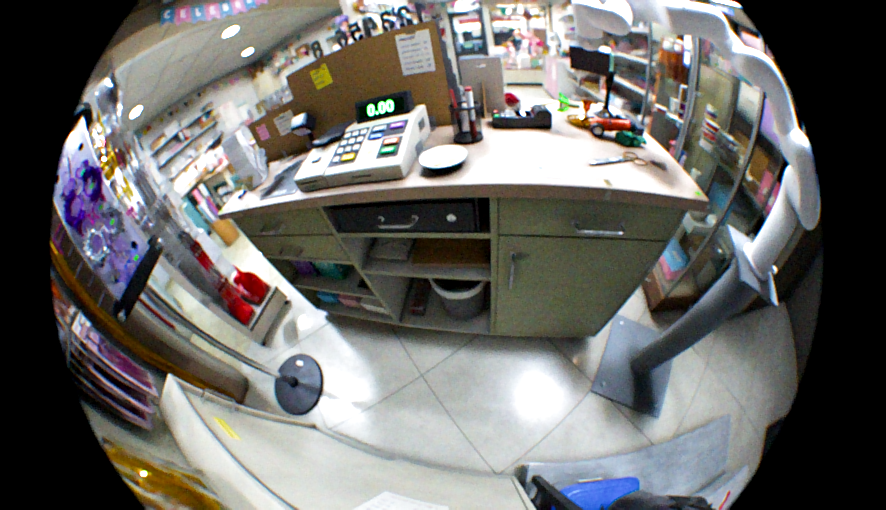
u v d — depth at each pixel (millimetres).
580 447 648
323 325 1324
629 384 745
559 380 885
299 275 1164
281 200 583
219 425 285
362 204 579
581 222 474
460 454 758
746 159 227
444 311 1172
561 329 899
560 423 752
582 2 250
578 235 504
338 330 1285
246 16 1103
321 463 415
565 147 481
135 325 396
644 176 366
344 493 268
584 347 951
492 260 640
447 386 984
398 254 823
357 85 610
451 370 1034
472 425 840
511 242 572
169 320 1173
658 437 510
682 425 474
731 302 274
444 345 1127
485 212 620
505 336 1094
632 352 838
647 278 998
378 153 493
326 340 1249
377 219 602
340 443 717
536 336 996
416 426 874
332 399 1002
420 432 853
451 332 1168
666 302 845
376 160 485
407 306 1231
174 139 2001
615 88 1924
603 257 537
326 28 2774
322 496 223
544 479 479
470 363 1040
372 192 498
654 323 893
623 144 458
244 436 324
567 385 858
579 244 525
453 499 355
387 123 536
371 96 638
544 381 901
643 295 1018
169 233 978
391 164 468
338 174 508
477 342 1105
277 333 1329
